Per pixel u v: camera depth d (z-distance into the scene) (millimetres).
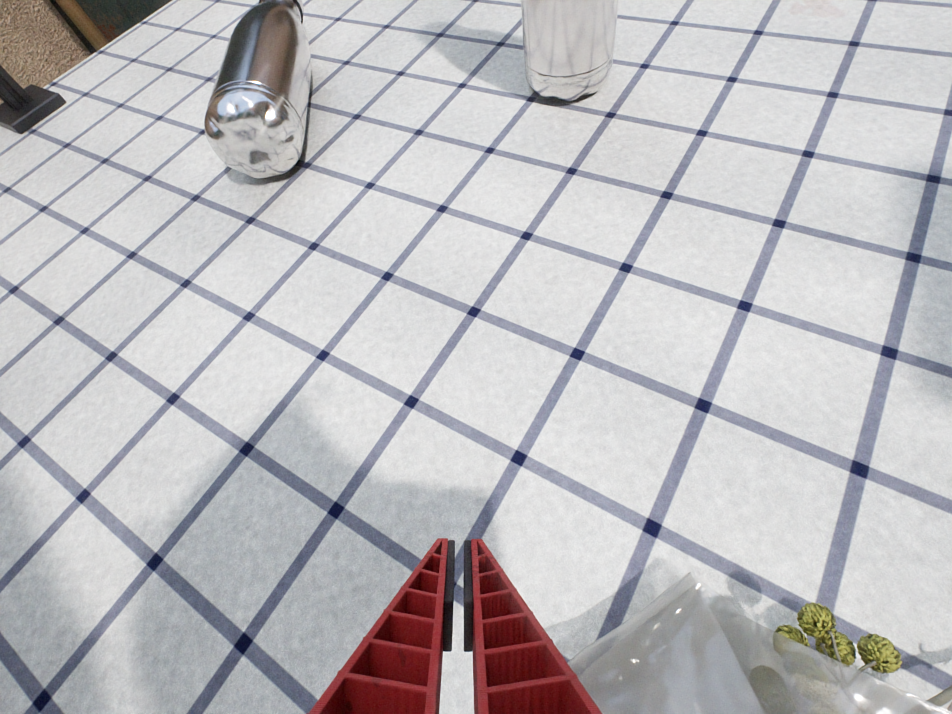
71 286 377
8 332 362
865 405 237
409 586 112
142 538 261
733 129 351
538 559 224
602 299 293
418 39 490
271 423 285
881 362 246
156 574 249
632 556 219
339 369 297
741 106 362
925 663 184
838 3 409
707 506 225
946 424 227
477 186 363
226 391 302
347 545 242
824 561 206
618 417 253
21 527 276
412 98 437
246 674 219
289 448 275
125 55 581
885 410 234
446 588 113
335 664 216
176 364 320
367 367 295
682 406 251
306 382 296
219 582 242
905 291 264
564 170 357
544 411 262
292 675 216
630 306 287
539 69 376
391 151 402
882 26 384
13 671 236
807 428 236
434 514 243
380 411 278
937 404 232
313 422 281
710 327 272
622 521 227
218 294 347
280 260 355
